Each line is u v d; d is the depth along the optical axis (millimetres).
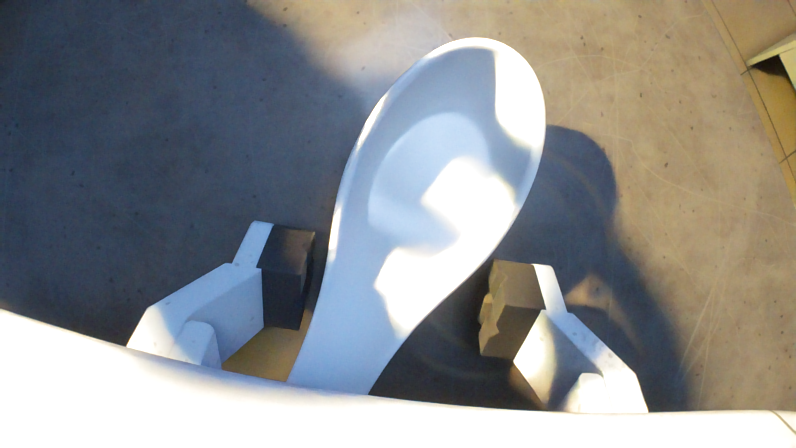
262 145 118
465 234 113
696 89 122
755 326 123
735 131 122
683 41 121
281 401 57
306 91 118
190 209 117
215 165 117
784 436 59
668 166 121
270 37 118
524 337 97
